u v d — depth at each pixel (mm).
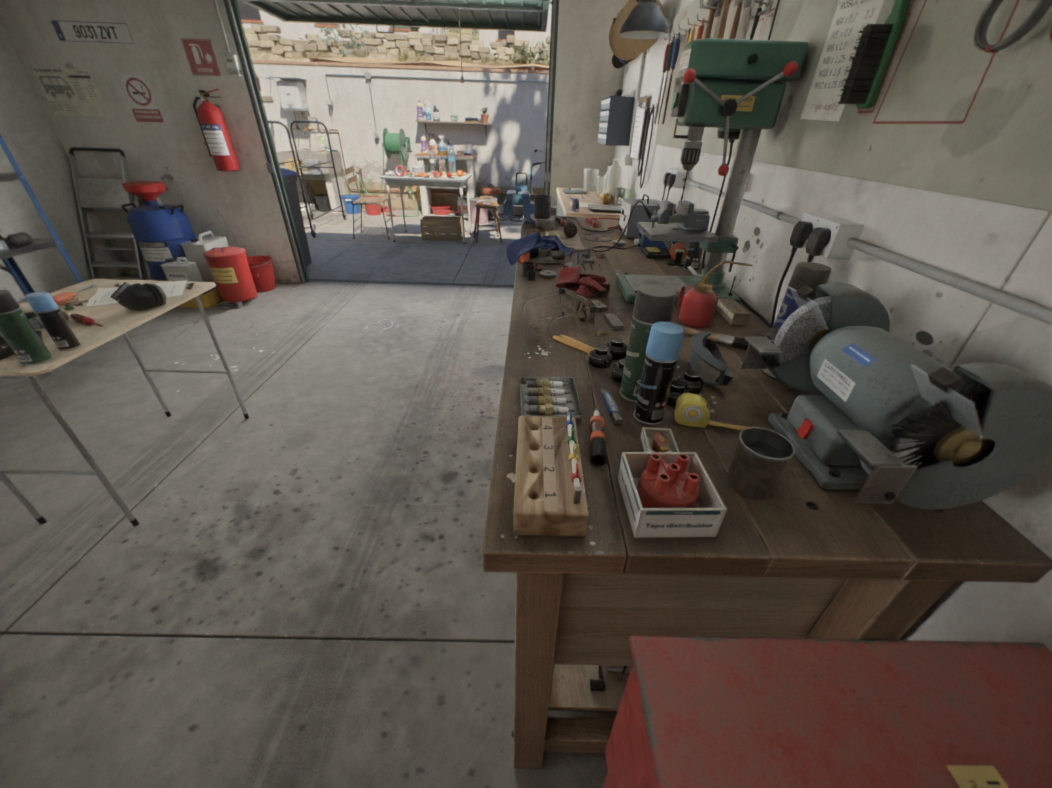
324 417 2202
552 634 691
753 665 409
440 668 1210
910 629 701
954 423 467
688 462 594
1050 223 526
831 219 861
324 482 1811
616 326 1051
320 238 5417
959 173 610
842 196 879
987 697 392
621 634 823
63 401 2252
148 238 3278
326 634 1280
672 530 518
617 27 2120
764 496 580
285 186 3921
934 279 657
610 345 917
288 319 3243
